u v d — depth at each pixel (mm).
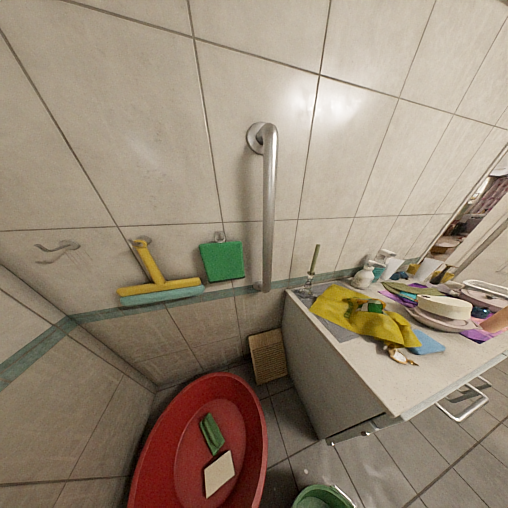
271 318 717
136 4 193
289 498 462
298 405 678
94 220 304
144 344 553
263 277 457
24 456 284
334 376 401
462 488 475
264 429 533
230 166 323
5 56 186
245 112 282
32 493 285
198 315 553
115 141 253
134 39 206
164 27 208
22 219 272
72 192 272
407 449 552
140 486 432
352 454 542
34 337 328
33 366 318
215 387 703
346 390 363
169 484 478
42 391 325
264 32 236
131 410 559
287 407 671
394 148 415
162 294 399
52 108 217
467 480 489
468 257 1146
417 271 682
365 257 668
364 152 395
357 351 351
